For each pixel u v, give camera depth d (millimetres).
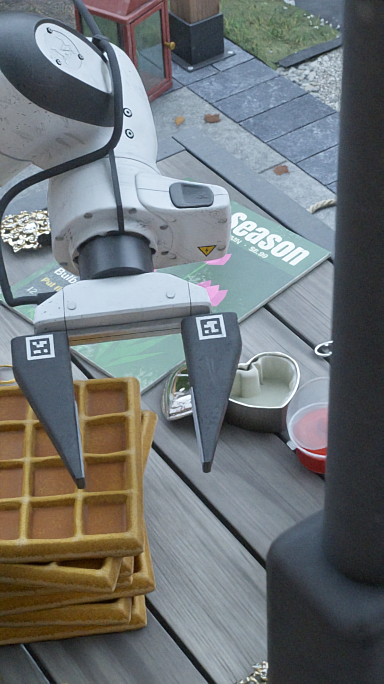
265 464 1013
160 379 1091
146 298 837
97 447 898
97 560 840
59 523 847
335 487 426
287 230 1239
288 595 462
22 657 887
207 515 977
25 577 832
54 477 879
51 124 844
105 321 838
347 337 376
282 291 1177
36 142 857
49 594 869
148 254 865
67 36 861
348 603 443
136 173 871
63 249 879
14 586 861
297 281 1187
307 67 2944
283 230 1239
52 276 1202
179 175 1329
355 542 435
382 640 442
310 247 1217
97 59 878
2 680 783
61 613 877
